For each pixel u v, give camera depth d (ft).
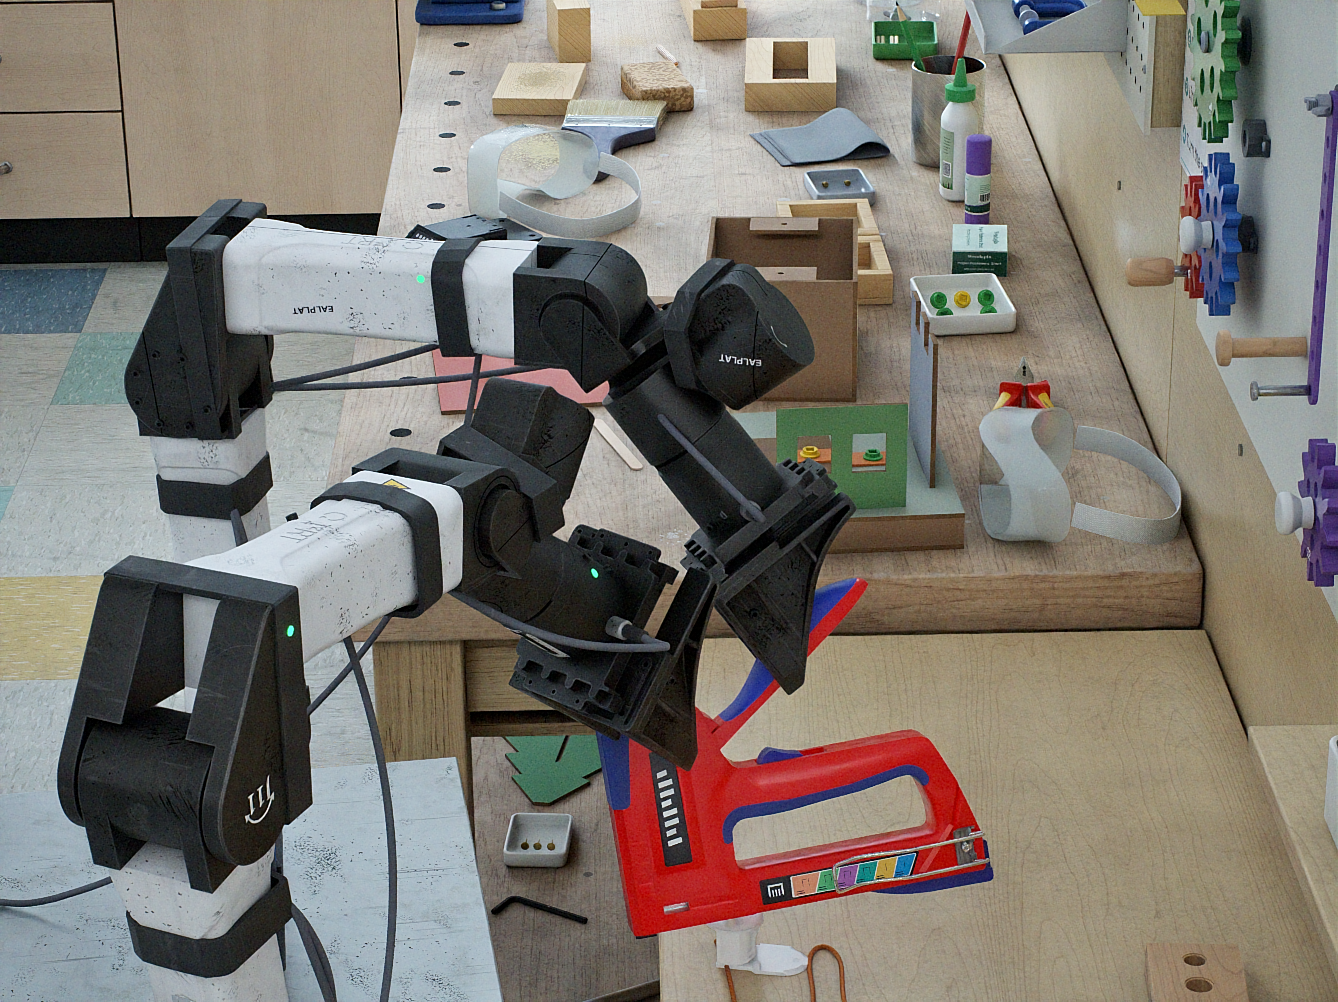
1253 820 7.183
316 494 14.866
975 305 9.804
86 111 17.283
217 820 4.805
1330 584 5.898
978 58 12.300
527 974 9.557
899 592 8.093
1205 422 8.066
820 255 9.534
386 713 8.333
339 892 7.050
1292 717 7.057
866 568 8.108
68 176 17.389
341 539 5.168
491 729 8.614
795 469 6.362
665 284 10.039
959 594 8.098
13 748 12.630
